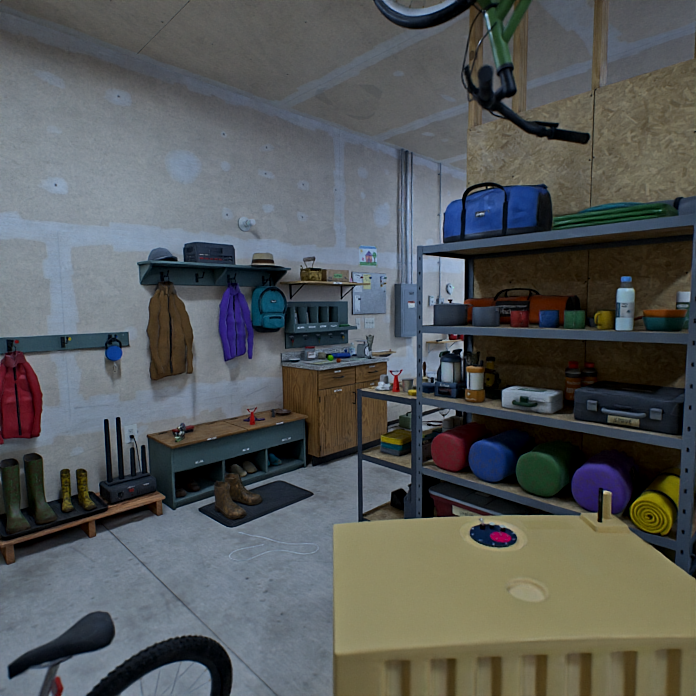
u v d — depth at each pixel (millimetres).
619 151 2192
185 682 1784
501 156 2602
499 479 2244
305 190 4450
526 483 2142
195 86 3636
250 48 3213
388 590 1356
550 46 3232
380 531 1708
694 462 1663
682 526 1696
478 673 1174
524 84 2560
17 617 2172
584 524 1745
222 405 3963
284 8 2784
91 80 3131
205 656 1376
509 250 2555
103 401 3301
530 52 3307
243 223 3960
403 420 5383
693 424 1650
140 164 3383
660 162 2082
